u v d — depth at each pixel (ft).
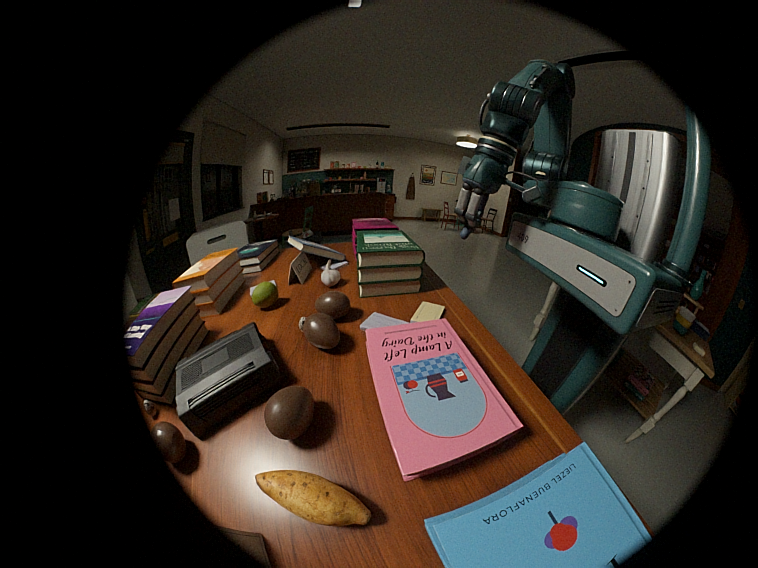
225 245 2.958
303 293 1.495
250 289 1.365
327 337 0.944
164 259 2.359
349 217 12.650
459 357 0.898
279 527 0.235
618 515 0.187
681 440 1.863
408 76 5.192
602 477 0.312
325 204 11.439
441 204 21.939
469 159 0.834
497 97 0.554
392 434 0.550
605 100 3.371
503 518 0.267
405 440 0.539
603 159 0.915
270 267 1.871
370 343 0.898
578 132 7.326
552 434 0.730
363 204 12.572
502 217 18.458
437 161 18.886
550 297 4.562
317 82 4.405
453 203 22.391
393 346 0.905
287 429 0.489
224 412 0.473
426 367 0.824
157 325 0.341
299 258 1.682
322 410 0.718
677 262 0.554
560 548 0.166
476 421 0.627
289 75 3.064
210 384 0.454
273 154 10.309
